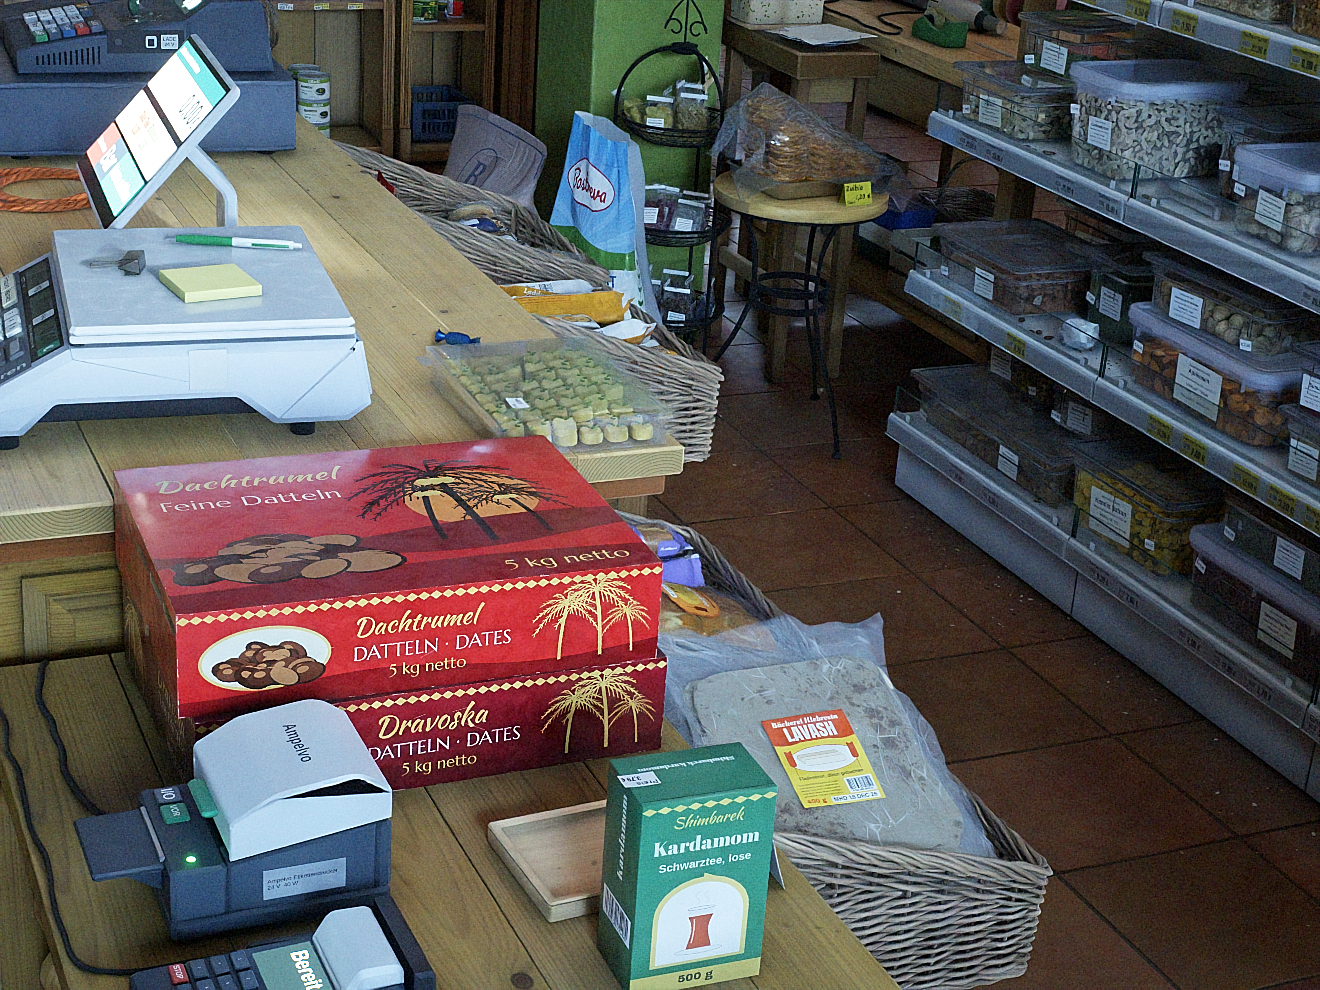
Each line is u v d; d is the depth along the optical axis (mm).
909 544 4219
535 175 4734
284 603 1618
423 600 1662
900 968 2267
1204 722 3600
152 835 1518
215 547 1704
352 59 6825
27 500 1855
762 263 5668
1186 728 3575
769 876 1635
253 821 1483
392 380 2201
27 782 1690
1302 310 3570
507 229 3650
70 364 1926
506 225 3889
